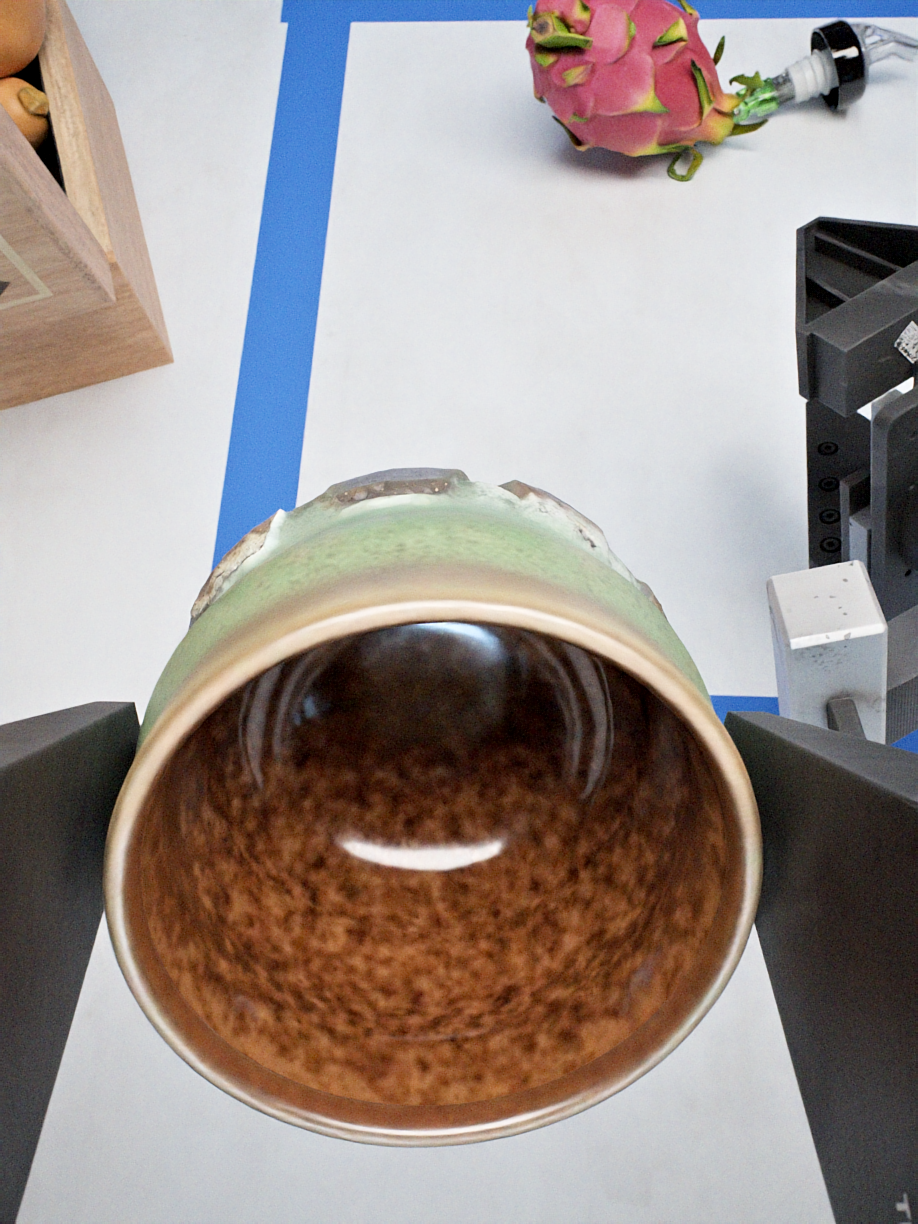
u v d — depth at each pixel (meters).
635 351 0.518
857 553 0.346
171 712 0.110
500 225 0.547
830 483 0.404
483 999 0.154
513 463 0.500
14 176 0.347
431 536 0.123
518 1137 0.404
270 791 0.166
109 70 0.593
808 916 0.112
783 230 0.539
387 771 0.174
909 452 0.305
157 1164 0.406
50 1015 0.108
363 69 0.586
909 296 0.307
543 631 0.108
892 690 0.280
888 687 0.279
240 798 0.162
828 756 0.109
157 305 0.526
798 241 0.370
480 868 0.173
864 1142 0.097
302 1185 0.401
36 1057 0.104
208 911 0.144
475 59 0.585
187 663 0.124
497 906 0.168
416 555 0.120
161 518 0.498
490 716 0.172
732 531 0.484
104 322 0.484
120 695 0.470
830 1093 0.105
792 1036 0.116
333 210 0.554
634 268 0.535
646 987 0.137
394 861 0.173
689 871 0.137
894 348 0.308
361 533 0.125
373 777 0.174
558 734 0.171
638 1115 0.405
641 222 0.544
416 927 0.166
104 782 0.125
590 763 0.169
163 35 0.600
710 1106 0.405
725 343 0.518
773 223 0.540
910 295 0.307
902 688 0.281
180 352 0.529
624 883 0.156
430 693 0.170
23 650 0.479
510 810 0.175
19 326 0.442
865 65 0.528
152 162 0.570
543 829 0.172
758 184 0.549
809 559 0.383
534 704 0.171
